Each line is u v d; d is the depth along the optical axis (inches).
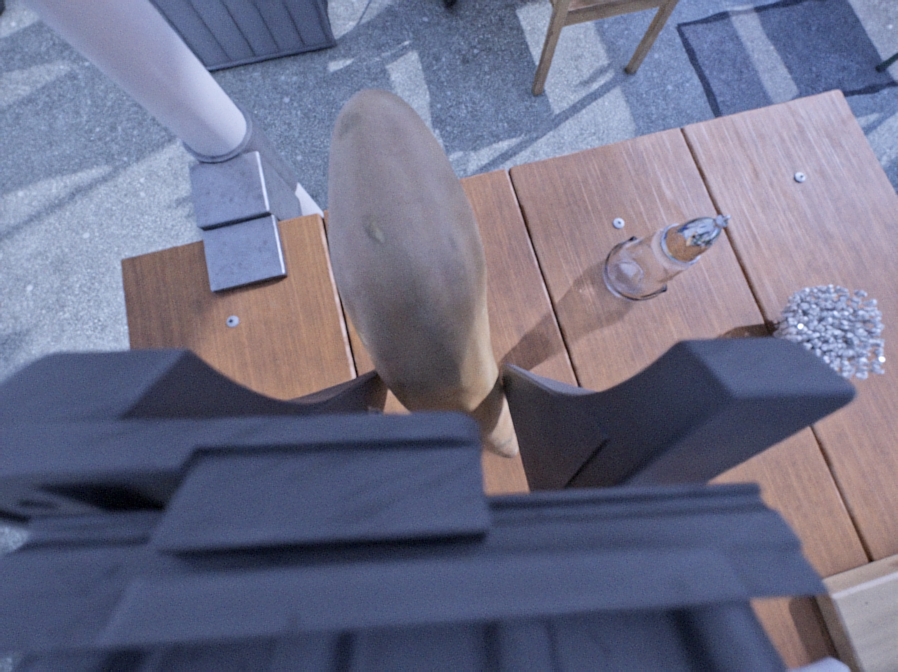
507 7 53.22
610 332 8.79
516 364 8.58
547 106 50.14
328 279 8.87
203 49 46.68
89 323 42.80
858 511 8.14
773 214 9.51
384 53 51.14
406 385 4.28
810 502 8.15
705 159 9.78
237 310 8.66
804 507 8.13
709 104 50.80
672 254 6.67
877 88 52.04
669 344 8.77
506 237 9.20
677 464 2.04
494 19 52.75
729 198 9.57
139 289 8.70
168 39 6.57
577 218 9.35
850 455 8.37
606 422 2.47
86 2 5.36
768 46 53.02
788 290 9.12
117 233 45.03
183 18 42.73
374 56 51.00
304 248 9.00
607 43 52.44
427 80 50.46
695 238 6.13
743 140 9.92
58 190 45.92
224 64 49.04
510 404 5.52
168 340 8.48
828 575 7.87
